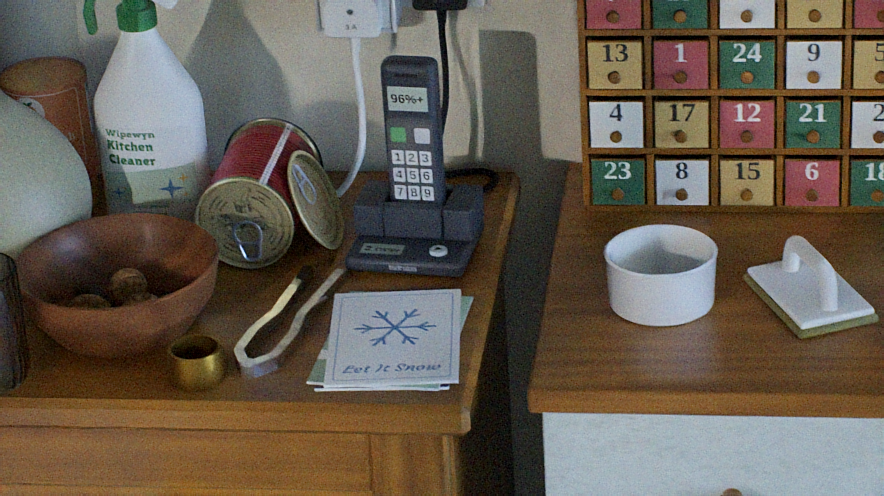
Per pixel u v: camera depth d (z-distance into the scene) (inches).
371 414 73.80
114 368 76.65
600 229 83.21
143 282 79.20
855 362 74.45
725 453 74.81
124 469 76.86
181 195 83.68
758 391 73.26
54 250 79.91
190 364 74.63
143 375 76.16
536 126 87.67
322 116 88.54
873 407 72.85
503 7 85.65
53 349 77.95
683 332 76.66
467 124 87.97
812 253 76.81
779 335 76.16
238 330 78.37
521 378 92.75
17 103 80.96
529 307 91.24
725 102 81.90
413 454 75.24
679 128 82.56
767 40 80.71
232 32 87.40
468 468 79.80
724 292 78.80
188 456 76.32
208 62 88.08
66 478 77.30
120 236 80.84
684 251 79.04
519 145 88.11
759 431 74.28
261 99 88.52
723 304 78.11
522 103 87.31
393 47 86.90
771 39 82.79
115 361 77.04
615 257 78.46
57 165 80.31
